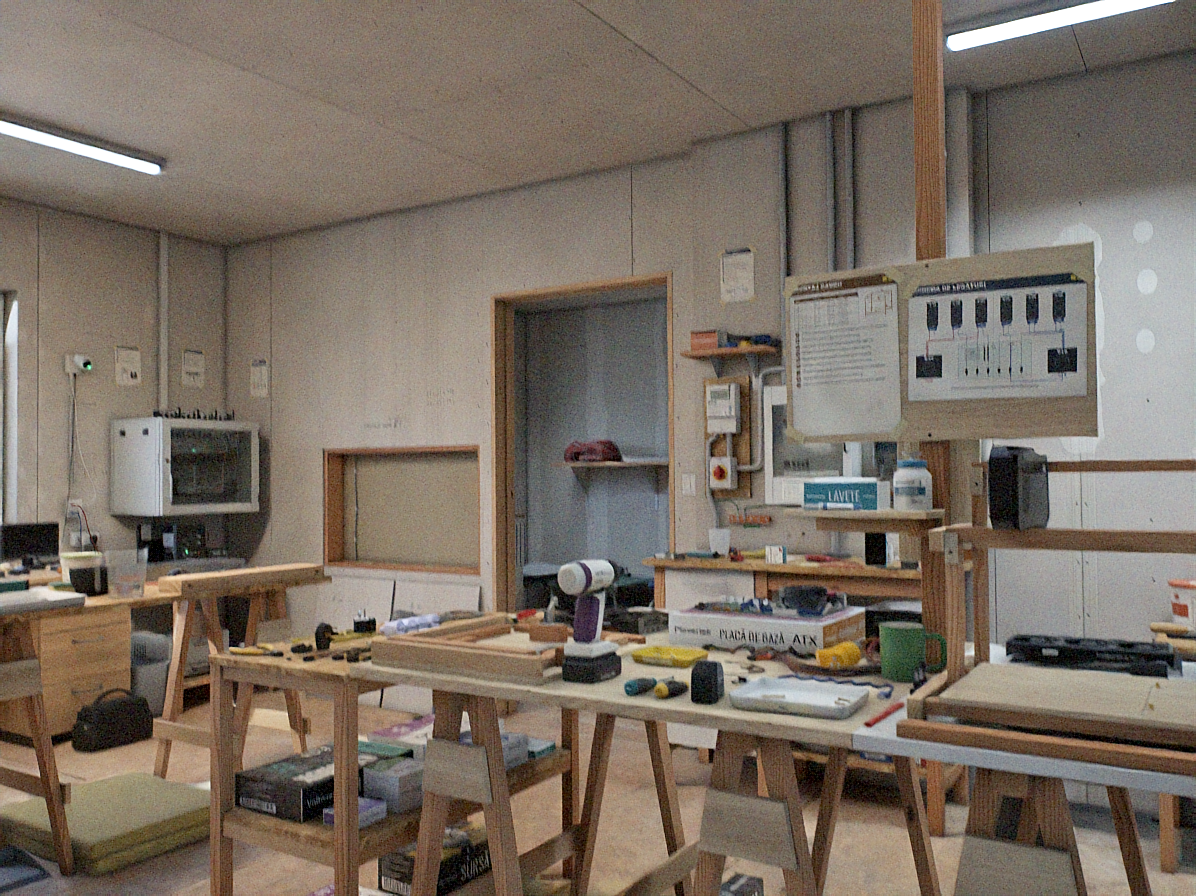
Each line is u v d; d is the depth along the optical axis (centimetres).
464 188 475.7
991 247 358.5
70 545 506.0
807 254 385.1
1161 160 330.2
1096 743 126.1
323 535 541.9
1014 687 145.7
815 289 192.2
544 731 450.8
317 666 203.0
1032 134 351.7
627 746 424.7
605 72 340.0
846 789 364.5
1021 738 128.8
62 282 505.6
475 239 487.0
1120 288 336.1
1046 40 317.8
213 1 286.8
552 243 462.3
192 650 512.9
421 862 194.2
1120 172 336.6
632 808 345.9
